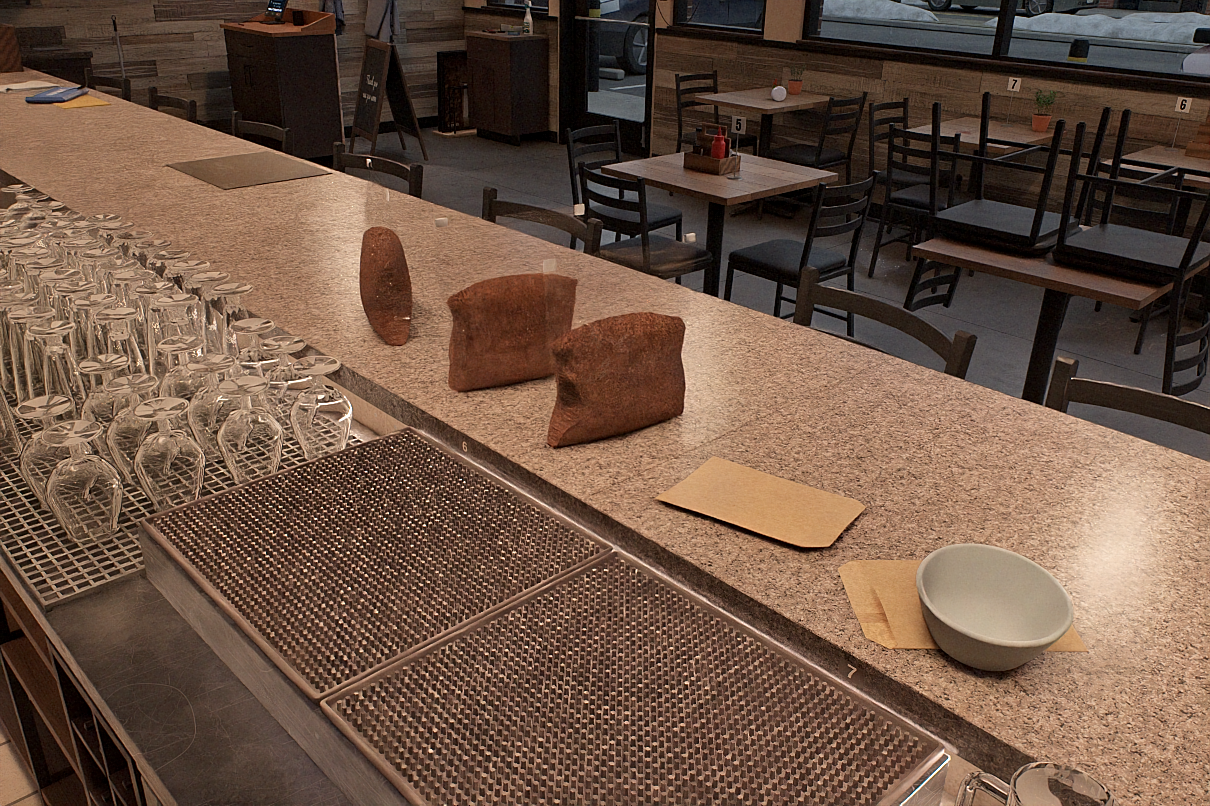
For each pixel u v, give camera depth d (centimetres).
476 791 89.8
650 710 100.9
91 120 364.1
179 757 104.9
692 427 149.3
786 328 187.4
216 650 119.0
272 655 106.0
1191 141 511.0
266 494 137.1
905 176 590.7
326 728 99.0
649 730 97.2
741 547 120.5
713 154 449.5
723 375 167.0
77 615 125.9
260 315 188.0
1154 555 120.8
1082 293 317.1
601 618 112.6
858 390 162.6
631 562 123.3
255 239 232.6
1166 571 117.7
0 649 194.4
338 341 177.1
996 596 107.5
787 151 650.5
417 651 106.9
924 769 93.9
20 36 702.5
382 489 137.3
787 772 92.6
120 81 480.5
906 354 462.8
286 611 113.8
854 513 126.4
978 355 463.5
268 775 103.0
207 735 107.8
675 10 763.9
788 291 540.5
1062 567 118.1
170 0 763.5
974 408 157.3
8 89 419.8
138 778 115.1
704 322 189.4
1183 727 94.4
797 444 145.0
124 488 153.2
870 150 599.4
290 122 753.0
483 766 93.8
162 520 129.9
